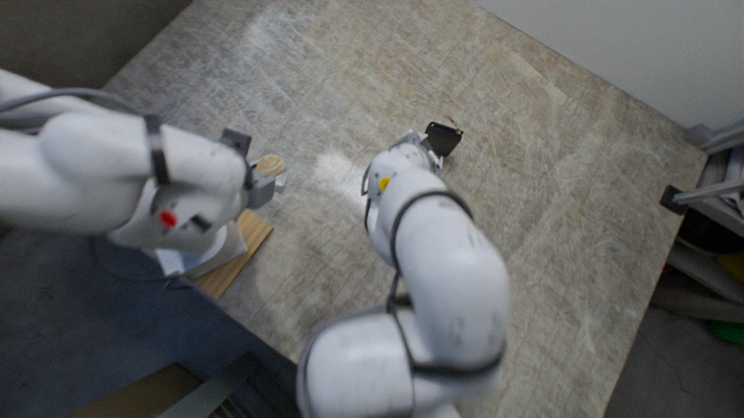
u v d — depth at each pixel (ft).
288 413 4.269
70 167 0.830
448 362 0.748
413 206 0.932
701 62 2.282
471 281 0.675
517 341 2.230
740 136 2.449
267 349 4.844
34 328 4.707
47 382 4.555
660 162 2.645
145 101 2.477
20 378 4.545
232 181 1.132
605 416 4.928
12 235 4.995
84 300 4.841
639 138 2.687
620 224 2.490
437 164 1.769
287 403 4.469
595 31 2.517
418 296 0.742
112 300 4.866
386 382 0.776
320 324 2.172
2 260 4.900
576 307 2.313
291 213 2.342
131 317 4.827
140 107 2.462
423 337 0.810
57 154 0.818
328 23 2.759
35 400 4.493
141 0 4.807
